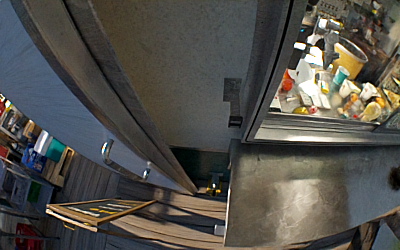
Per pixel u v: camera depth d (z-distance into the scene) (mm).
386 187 273
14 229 814
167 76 337
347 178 365
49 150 1255
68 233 1015
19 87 176
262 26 202
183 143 662
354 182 347
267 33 210
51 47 87
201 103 407
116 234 565
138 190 1330
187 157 826
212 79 328
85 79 142
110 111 196
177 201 1254
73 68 121
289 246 882
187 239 1051
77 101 167
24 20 54
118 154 393
